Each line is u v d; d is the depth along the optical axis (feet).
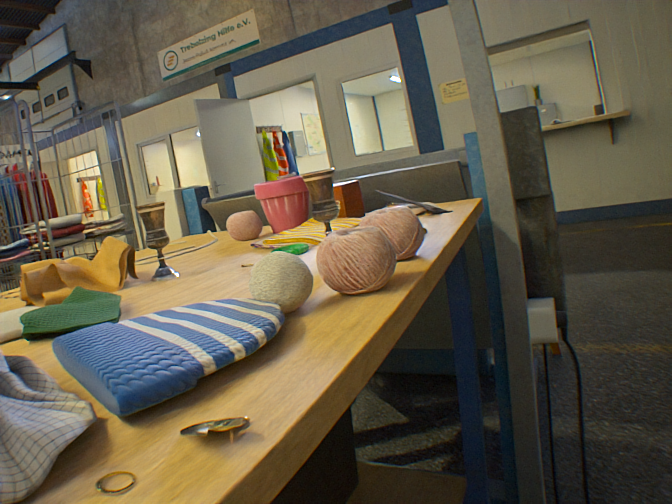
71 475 0.799
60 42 59.284
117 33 52.931
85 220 32.877
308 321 1.448
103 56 54.862
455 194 3.701
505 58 27.920
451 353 5.937
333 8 37.221
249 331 1.231
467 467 3.293
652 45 11.395
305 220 3.726
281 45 18.698
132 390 0.977
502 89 28.674
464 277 3.192
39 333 1.873
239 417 0.888
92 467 0.818
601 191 12.583
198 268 2.869
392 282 1.666
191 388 1.046
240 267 2.624
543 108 26.873
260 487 0.743
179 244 4.416
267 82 19.381
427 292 1.694
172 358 1.087
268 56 19.134
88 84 57.169
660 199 11.690
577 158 12.904
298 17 39.249
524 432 2.902
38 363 1.523
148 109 23.727
